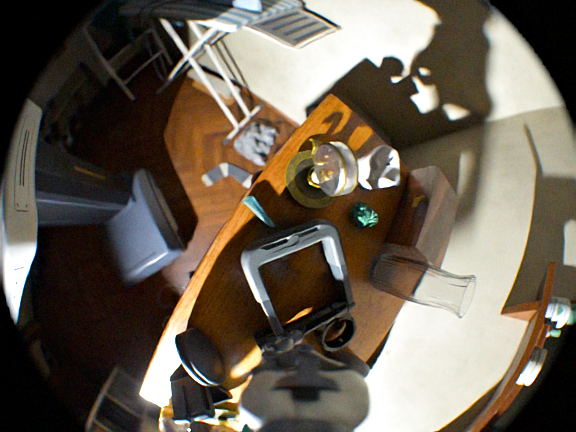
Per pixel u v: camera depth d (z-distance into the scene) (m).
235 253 0.276
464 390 0.130
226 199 1.113
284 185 0.298
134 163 0.900
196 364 0.182
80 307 0.682
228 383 0.265
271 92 1.027
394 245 0.339
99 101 0.695
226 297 0.271
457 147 0.502
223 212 1.109
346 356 0.311
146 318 0.923
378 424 0.210
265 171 0.289
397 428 0.169
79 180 0.303
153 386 0.209
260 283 0.238
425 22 0.213
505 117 0.271
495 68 0.158
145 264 0.735
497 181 0.298
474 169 0.397
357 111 0.785
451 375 0.183
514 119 0.227
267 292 0.242
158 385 0.214
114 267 0.666
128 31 0.282
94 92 0.603
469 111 0.407
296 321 0.277
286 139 1.225
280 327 0.252
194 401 0.177
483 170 0.359
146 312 0.927
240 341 0.276
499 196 0.282
